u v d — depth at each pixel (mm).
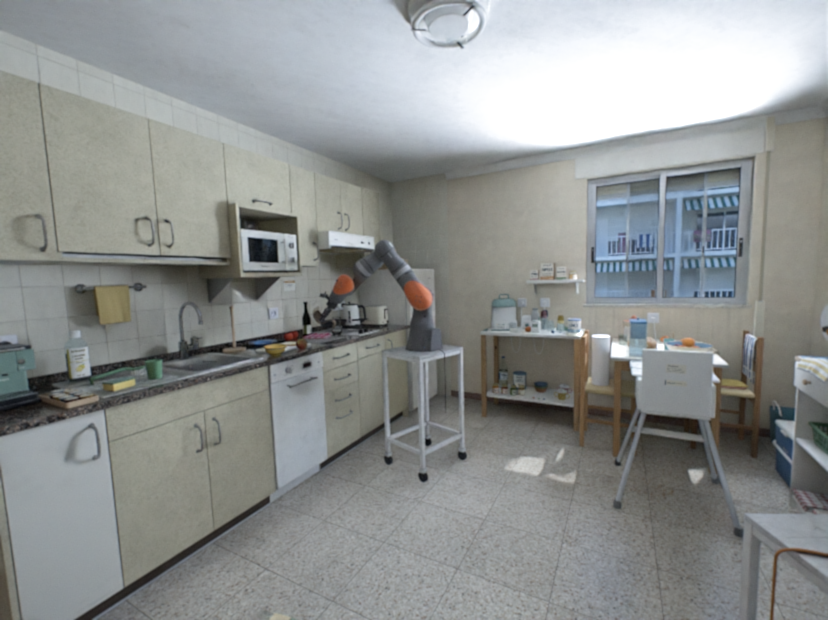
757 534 952
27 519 1311
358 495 2378
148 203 1858
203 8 1549
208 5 1533
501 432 3266
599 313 3505
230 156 2241
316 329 3356
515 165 3718
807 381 1887
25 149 1472
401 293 3635
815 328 2779
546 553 1833
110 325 2013
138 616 1554
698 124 2952
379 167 3818
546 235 3659
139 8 1537
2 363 1379
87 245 1649
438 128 2869
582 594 1593
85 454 1451
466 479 2526
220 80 2098
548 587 1633
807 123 2738
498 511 2172
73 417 1386
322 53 1880
